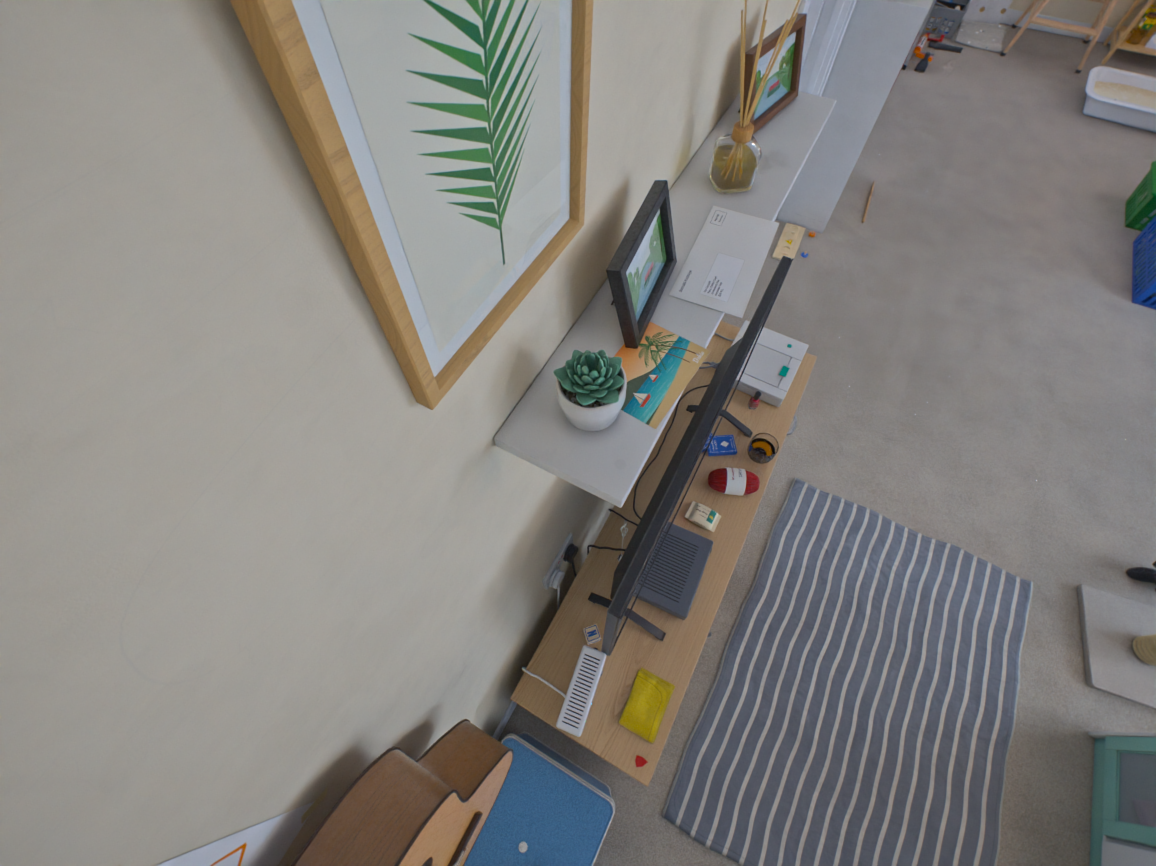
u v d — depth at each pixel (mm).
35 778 277
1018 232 2861
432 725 941
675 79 692
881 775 1621
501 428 645
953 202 2997
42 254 192
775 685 1752
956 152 3236
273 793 517
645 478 1652
